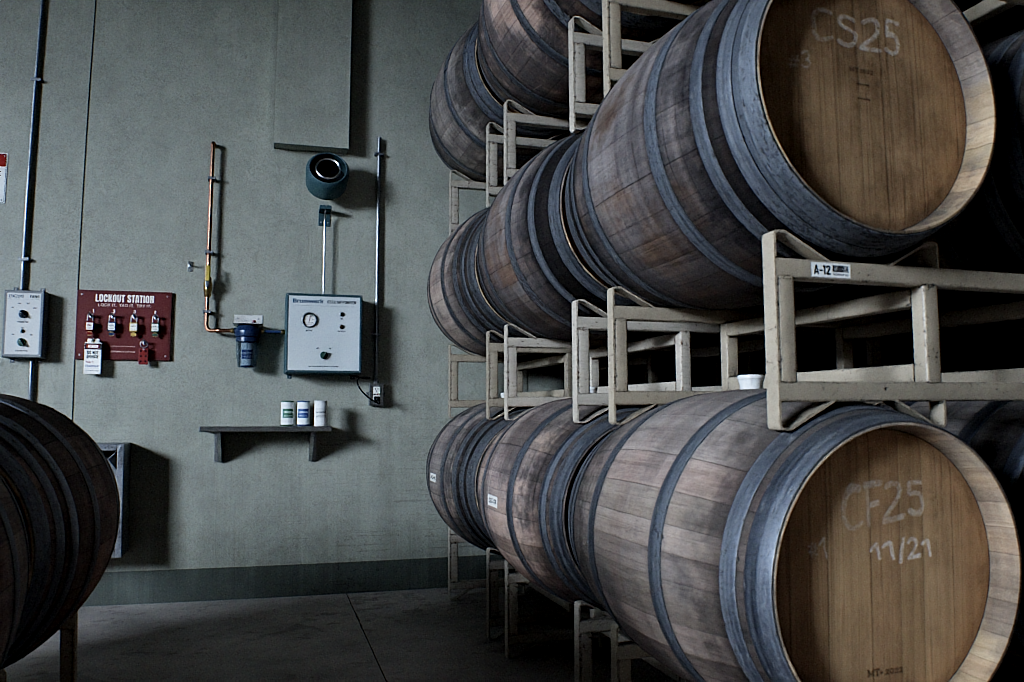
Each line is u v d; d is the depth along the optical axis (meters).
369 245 4.333
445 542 4.312
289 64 4.193
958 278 1.619
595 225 2.024
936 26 1.619
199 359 4.038
